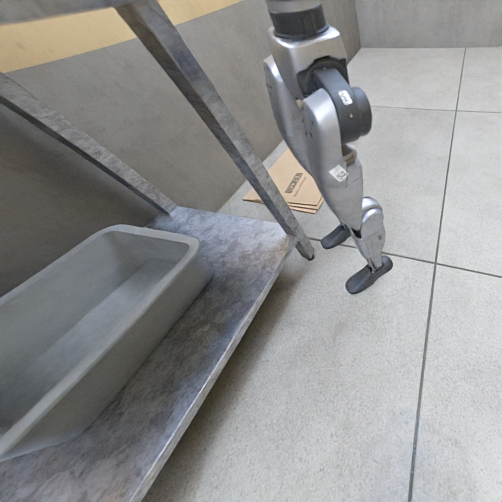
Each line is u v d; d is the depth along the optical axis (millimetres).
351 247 1029
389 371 739
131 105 873
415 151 1423
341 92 400
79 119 777
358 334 808
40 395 615
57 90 739
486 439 643
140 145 906
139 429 557
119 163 803
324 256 1007
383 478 615
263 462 650
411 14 2320
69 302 691
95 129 806
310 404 708
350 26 2335
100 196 835
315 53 405
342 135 417
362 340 796
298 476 630
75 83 765
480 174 1257
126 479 516
